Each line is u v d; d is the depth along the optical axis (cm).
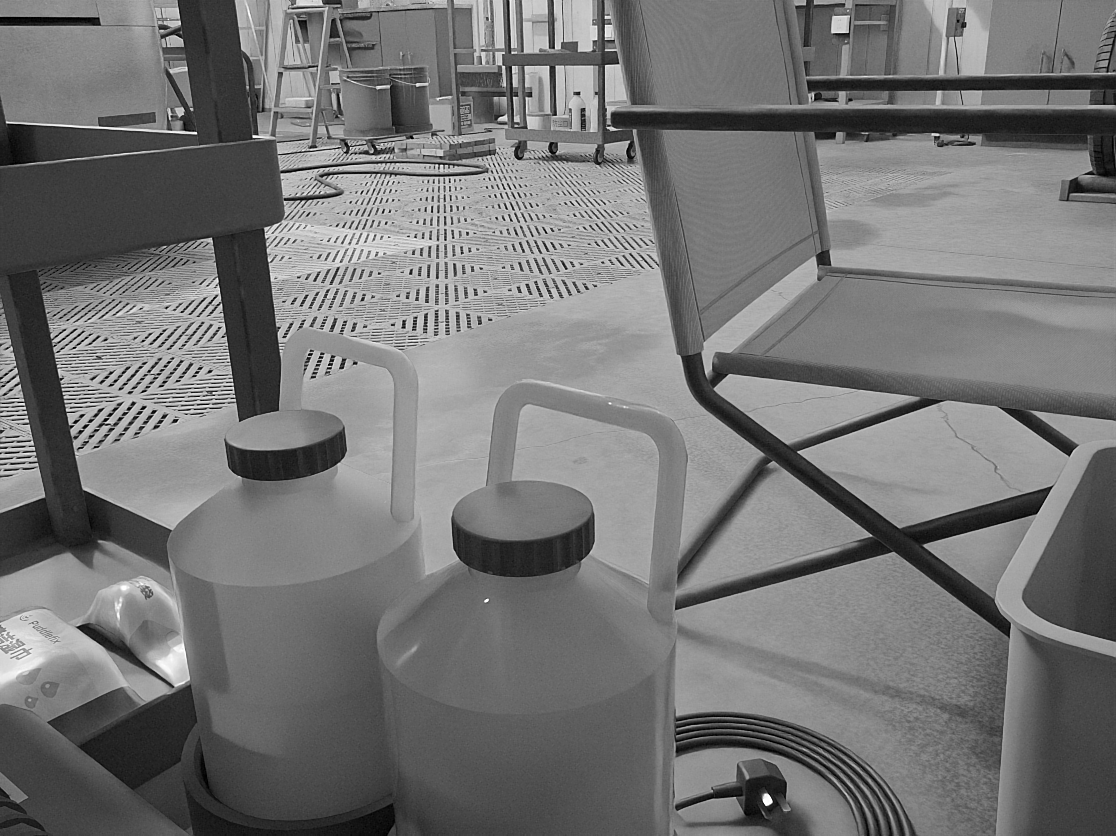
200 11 65.7
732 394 178.6
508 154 570.5
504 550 39.1
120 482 149.1
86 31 281.2
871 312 118.2
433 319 232.8
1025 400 86.3
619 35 87.0
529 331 221.0
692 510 135.3
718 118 80.8
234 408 178.6
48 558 102.2
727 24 114.8
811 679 99.2
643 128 84.1
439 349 209.8
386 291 261.2
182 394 186.6
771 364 95.8
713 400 94.5
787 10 129.6
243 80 68.9
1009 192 388.9
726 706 95.6
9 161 92.2
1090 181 367.9
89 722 75.6
